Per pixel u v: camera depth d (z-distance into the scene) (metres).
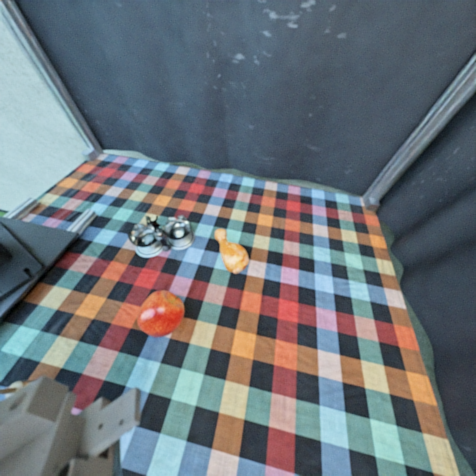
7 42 0.535
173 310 0.291
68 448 0.102
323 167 0.556
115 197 0.519
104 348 0.309
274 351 0.318
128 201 0.512
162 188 0.551
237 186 0.575
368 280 0.407
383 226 0.681
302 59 0.371
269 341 0.327
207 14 0.348
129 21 0.373
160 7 0.357
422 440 0.263
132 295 0.362
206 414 0.268
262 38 0.358
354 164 0.519
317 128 0.477
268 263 0.420
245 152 0.563
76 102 0.535
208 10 0.344
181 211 0.500
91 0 0.360
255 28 0.352
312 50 0.359
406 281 0.391
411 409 0.282
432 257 0.362
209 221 0.484
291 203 0.541
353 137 0.470
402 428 0.269
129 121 0.560
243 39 0.372
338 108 0.434
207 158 0.588
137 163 0.619
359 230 0.493
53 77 0.469
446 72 0.338
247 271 0.405
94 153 0.612
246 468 0.240
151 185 0.557
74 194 0.518
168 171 0.602
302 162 0.559
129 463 0.237
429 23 0.308
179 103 0.490
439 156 0.373
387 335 0.343
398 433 0.266
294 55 0.367
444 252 0.341
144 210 0.496
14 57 0.563
